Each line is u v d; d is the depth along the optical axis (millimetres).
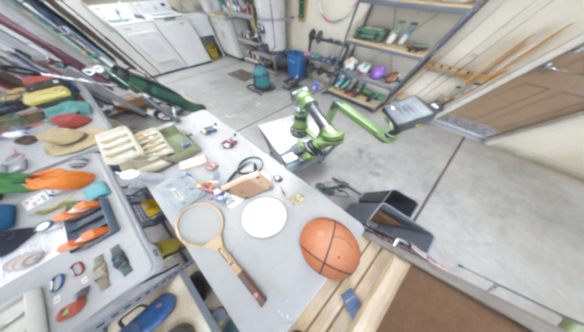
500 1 1024
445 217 1260
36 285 494
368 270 580
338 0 1597
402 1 1115
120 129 694
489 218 1257
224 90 2501
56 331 433
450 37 1275
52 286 489
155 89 1355
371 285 553
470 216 1266
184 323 606
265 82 2321
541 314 912
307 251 404
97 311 459
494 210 1299
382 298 379
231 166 790
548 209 1308
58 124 901
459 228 1208
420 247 781
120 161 584
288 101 2313
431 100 1787
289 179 744
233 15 2366
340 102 470
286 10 2058
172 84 2613
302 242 440
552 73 1159
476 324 231
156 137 748
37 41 1252
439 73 1539
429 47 1433
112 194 690
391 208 876
